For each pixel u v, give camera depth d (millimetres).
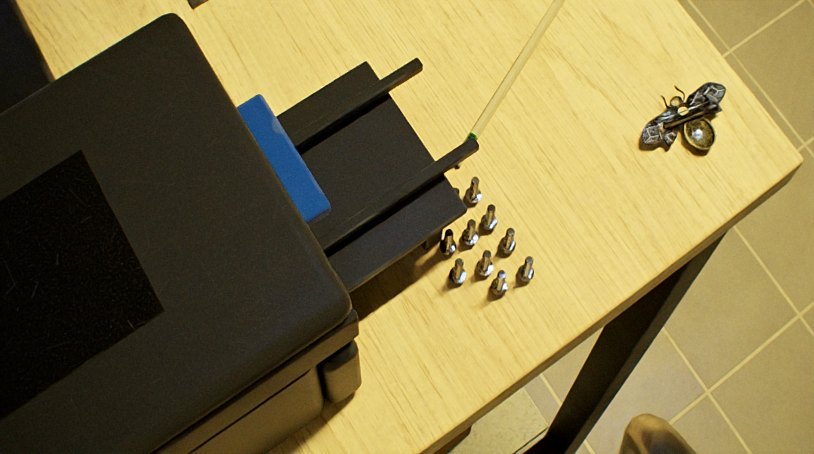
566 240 687
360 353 656
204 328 503
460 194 699
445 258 681
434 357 655
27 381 490
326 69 734
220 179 534
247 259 517
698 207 698
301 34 745
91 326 502
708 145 711
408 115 721
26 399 487
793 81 1790
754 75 1793
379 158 650
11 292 507
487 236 687
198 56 564
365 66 675
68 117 546
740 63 1802
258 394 524
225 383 495
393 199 624
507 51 742
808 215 1691
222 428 530
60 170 534
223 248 519
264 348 501
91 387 490
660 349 1599
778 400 1569
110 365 495
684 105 721
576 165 708
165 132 544
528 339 661
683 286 872
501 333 662
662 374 1584
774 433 1549
